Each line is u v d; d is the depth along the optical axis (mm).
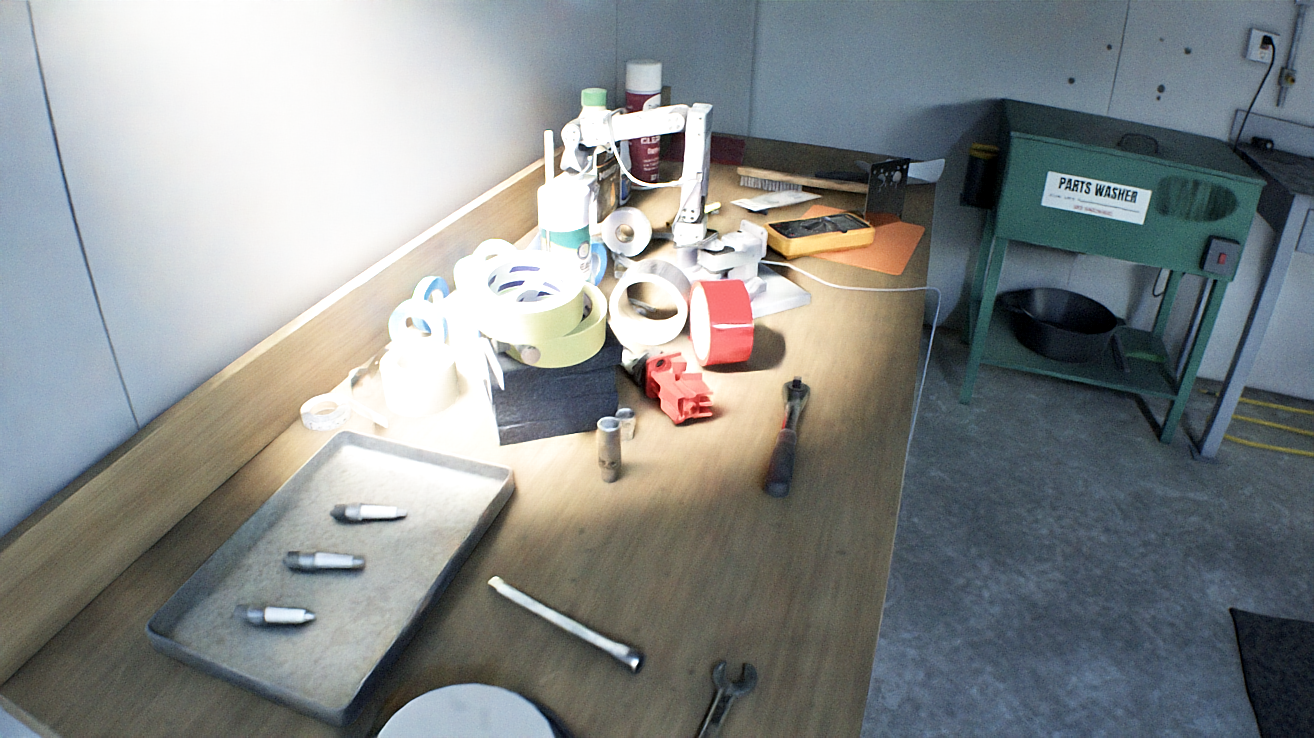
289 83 790
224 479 773
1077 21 2391
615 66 1630
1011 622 1812
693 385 883
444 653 614
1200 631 1759
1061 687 1643
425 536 722
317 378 895
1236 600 1840
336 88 862
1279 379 2696
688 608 665
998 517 2136
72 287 591
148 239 660
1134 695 1612
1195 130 2417
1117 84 2441
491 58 1168
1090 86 2475
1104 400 2656
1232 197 2014
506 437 844
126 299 649
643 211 1445
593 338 807
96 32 556
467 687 543
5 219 518
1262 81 2158
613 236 1263
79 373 612
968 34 2529
